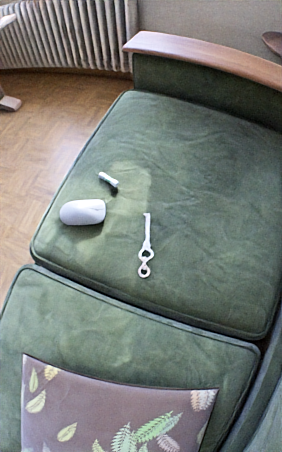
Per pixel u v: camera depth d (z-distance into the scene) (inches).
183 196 24.38
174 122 27.13
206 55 24.03
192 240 22.14
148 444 12.47
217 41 38.42
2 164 47.19
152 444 12.50
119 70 54.24
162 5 33.77
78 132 49.37
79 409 13.69
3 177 45.92
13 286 21.62
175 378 17.89
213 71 25.09
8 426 15.21
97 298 21.27
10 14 34.94
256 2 26.23
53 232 22.82
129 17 34.05
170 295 20.71
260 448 12.13
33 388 14.58
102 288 21.69
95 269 21.63
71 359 18.28
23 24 38.00
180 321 22.47
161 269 21.31
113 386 15.56
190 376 17.97
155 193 24.27
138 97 29.19
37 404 13.83
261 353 20.88
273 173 24.84
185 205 23.94
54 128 50.16
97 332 19.40
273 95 24.33
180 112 27.90
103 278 21.56
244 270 21.00
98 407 13.92
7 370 17.89
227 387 17.48
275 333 19.94
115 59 45.34
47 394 14.28
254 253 21.53
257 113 27.90
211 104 29.90
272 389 17.14
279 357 18.27
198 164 25.32
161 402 14.56
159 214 23.39
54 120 51.13
